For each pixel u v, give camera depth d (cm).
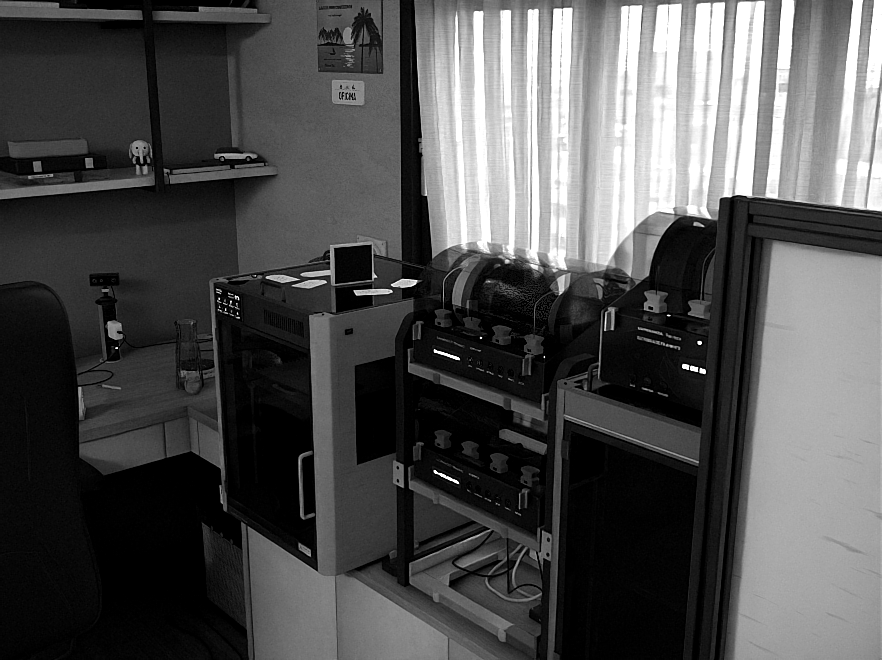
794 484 92.5
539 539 191.3
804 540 92.7
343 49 294.3
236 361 256.1
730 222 88.7
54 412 212.8
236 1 318.2
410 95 274.6
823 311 87.2
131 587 341.9
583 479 179.4
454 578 228.2
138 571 352.3
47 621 227.0
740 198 88.6
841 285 85.5
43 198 313.0
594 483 175.0
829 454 89.1
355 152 299.7
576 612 186.5
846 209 82.3
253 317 231.9
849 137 183.4
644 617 201.5
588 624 182.7
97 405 287.3
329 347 214.1
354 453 225.0
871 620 88.8
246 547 275.5
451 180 256.9
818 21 175.5
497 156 243.3
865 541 87.8
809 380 89.4
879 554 87.1
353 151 300.3
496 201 250.4
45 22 302.5
